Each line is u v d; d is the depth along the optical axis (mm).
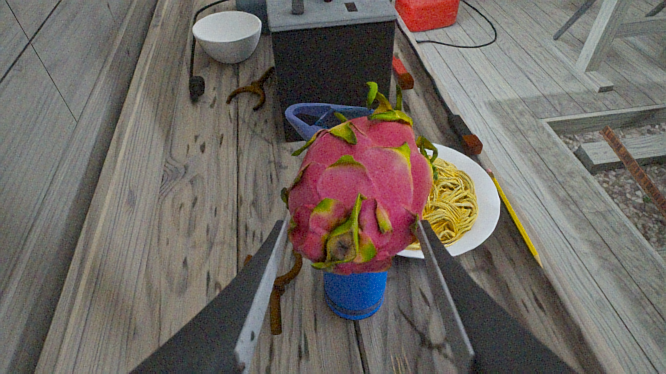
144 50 671
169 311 481
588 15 2994
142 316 478
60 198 425
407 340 450
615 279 1504
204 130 716
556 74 2460
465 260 519
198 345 107
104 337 396
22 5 403
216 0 1104
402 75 784
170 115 725
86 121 502
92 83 530
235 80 827
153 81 653
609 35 2242
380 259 183
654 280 1497
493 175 611
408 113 734
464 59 2608
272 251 159
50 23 449
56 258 404
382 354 440
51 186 420
